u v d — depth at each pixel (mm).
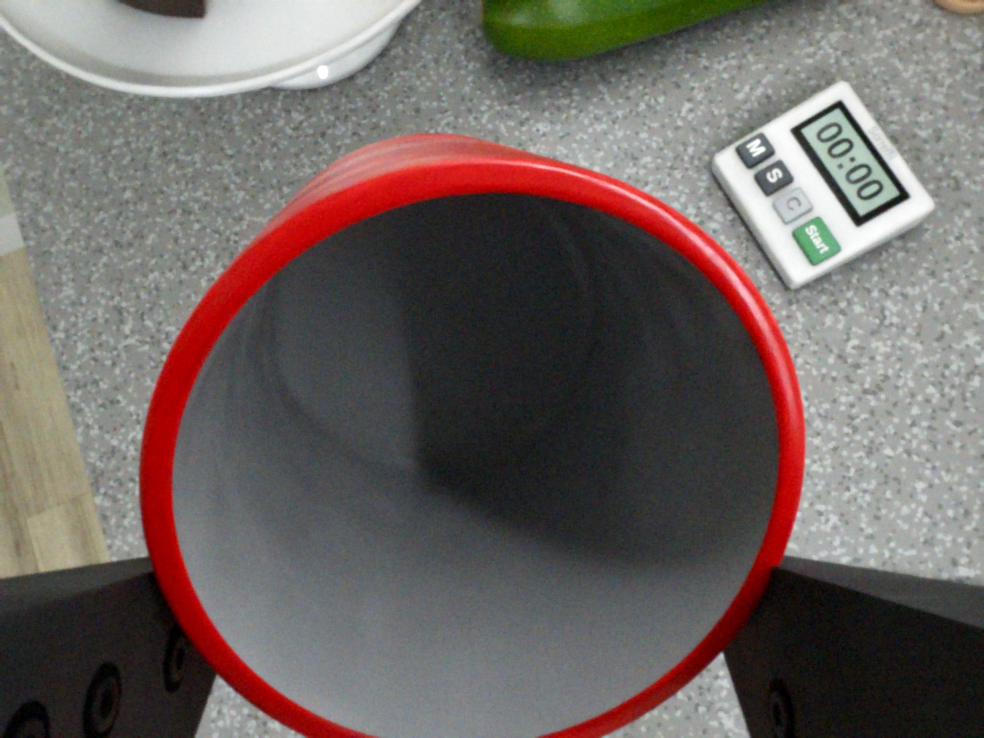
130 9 355
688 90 435
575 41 410
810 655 93
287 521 136
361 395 185
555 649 124
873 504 379
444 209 175
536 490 170
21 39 348
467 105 447
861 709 81
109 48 351
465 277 180
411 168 85
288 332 178
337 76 454
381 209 85
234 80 337
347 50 331
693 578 117
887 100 422
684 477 130
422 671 121
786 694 100
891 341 395
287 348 179
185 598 95
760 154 400
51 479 1381
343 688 111
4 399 1423
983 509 374
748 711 114
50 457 1390
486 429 192
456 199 175
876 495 380
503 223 178
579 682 116
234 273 85
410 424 189
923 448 383
